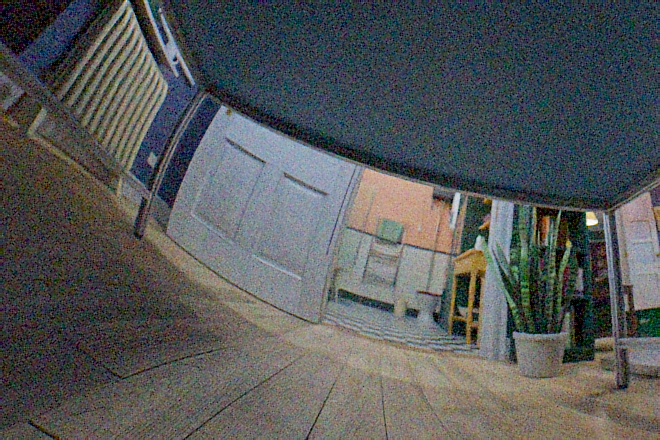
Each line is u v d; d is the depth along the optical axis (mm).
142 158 516
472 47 604
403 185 4530
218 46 624
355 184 1568
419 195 4536
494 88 682
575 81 666
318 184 1336
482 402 419
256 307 505
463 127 789
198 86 719
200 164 856
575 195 1106
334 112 779
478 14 553
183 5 524
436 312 3178
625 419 293
